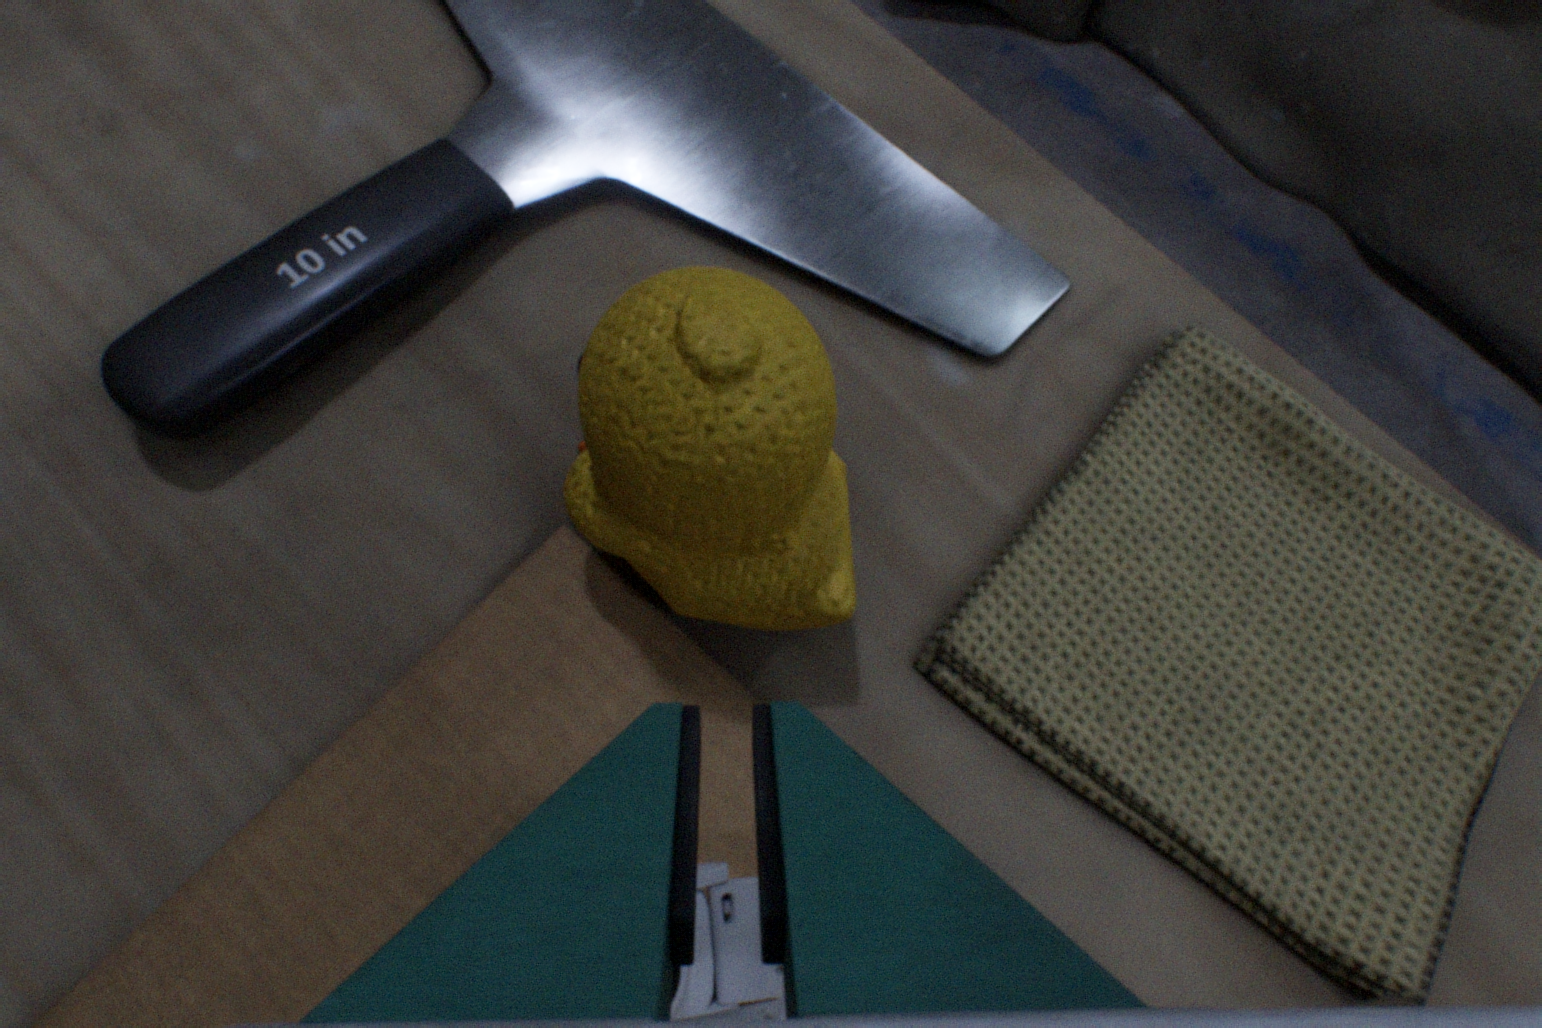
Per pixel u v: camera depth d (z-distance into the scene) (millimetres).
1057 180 274
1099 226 270
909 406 246
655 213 263
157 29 275
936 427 245
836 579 201
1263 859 208
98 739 207
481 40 273
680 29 283
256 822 199
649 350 166
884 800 96
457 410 239
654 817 93
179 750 207
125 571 220
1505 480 1166
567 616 217
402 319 247
